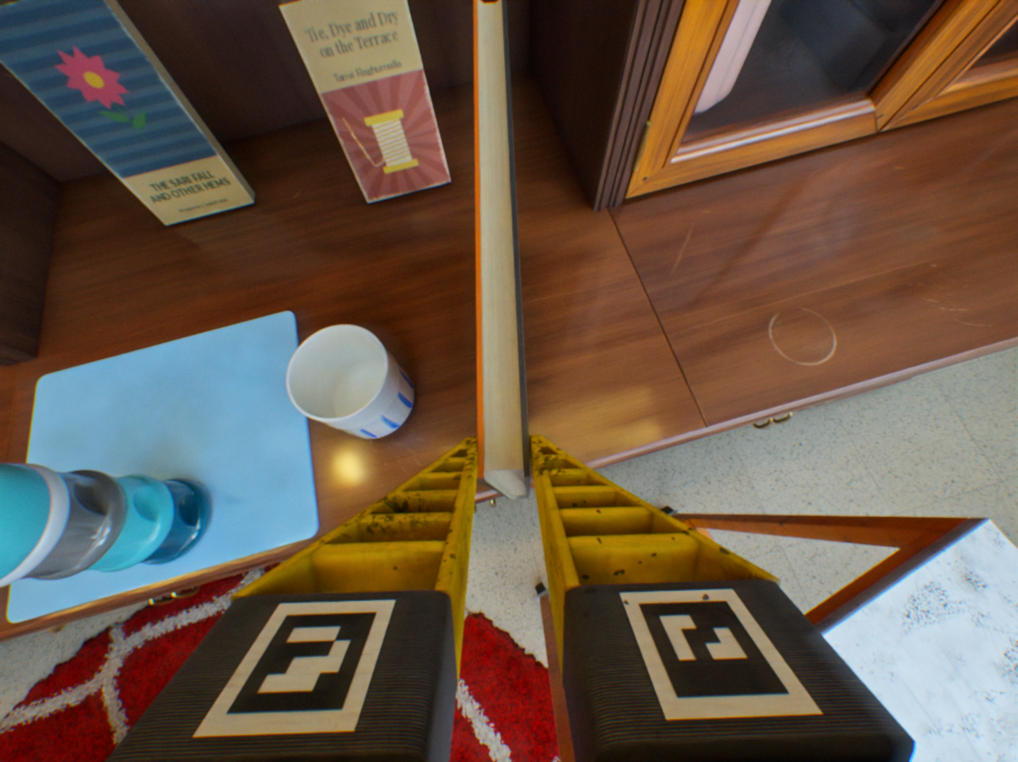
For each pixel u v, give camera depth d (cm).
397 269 43.7
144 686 104.1
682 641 5.3
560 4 38.2
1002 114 46.4
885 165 44.9
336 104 37.9
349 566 7.4
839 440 116.4
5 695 105.9
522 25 48.2
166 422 38.8
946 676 30.7
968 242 41.2
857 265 41.0
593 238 43.7
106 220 48.1
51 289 45.1
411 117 40.3
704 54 31.2
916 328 38.5
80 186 50.1
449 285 42.7
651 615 5.7
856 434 116.7
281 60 44.9
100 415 39.4
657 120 35.8
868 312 39.3
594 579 7.6
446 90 52.4
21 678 107.0
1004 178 43.6
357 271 43.9
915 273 40.4
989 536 33.6
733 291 40.7
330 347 33.6
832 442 116.3
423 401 38.6
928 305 39.2
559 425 37.1
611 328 40.1
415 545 7.5
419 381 39.3
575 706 5.5
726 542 109.1
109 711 102.6
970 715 29.8
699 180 45.5
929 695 30.3
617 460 36.5
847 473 113.3
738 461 115.9
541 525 10.2
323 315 42.3
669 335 39.5
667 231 43.5
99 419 39.2
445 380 39.2
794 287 40.5
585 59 36.2
